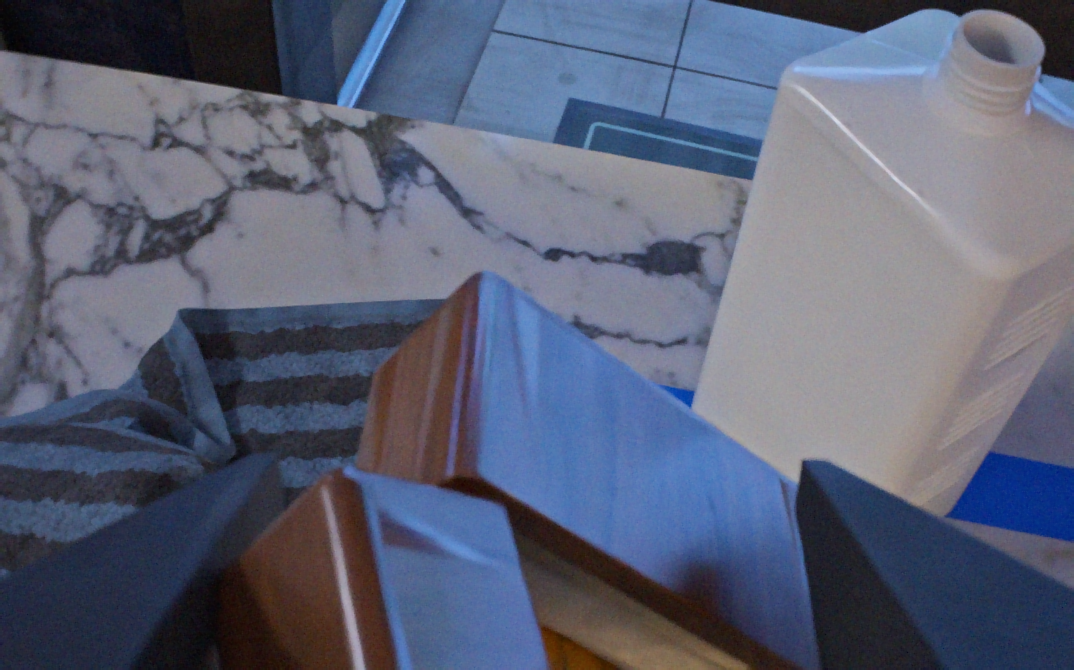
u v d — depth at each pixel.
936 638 0.077
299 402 0.477
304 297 0.515
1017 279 0.313
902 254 0.332
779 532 0.124
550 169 0.570
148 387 0.467
